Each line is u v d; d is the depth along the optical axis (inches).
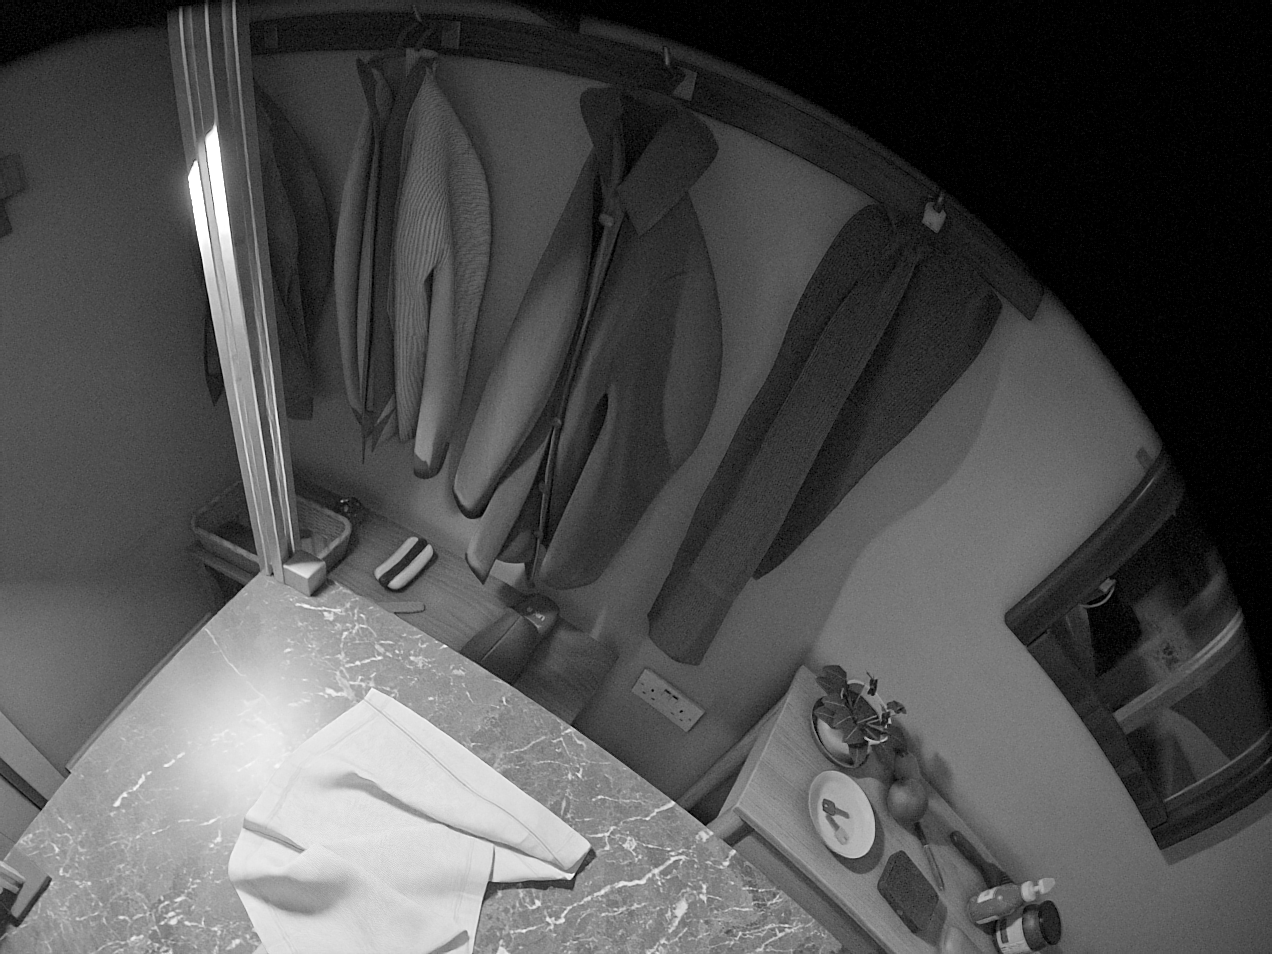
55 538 40.17
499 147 16.02
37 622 44.62
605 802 27.91
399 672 29.14
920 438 17.57
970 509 18.29
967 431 15.09
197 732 28.48
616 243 16.45
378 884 26.04
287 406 37.36
